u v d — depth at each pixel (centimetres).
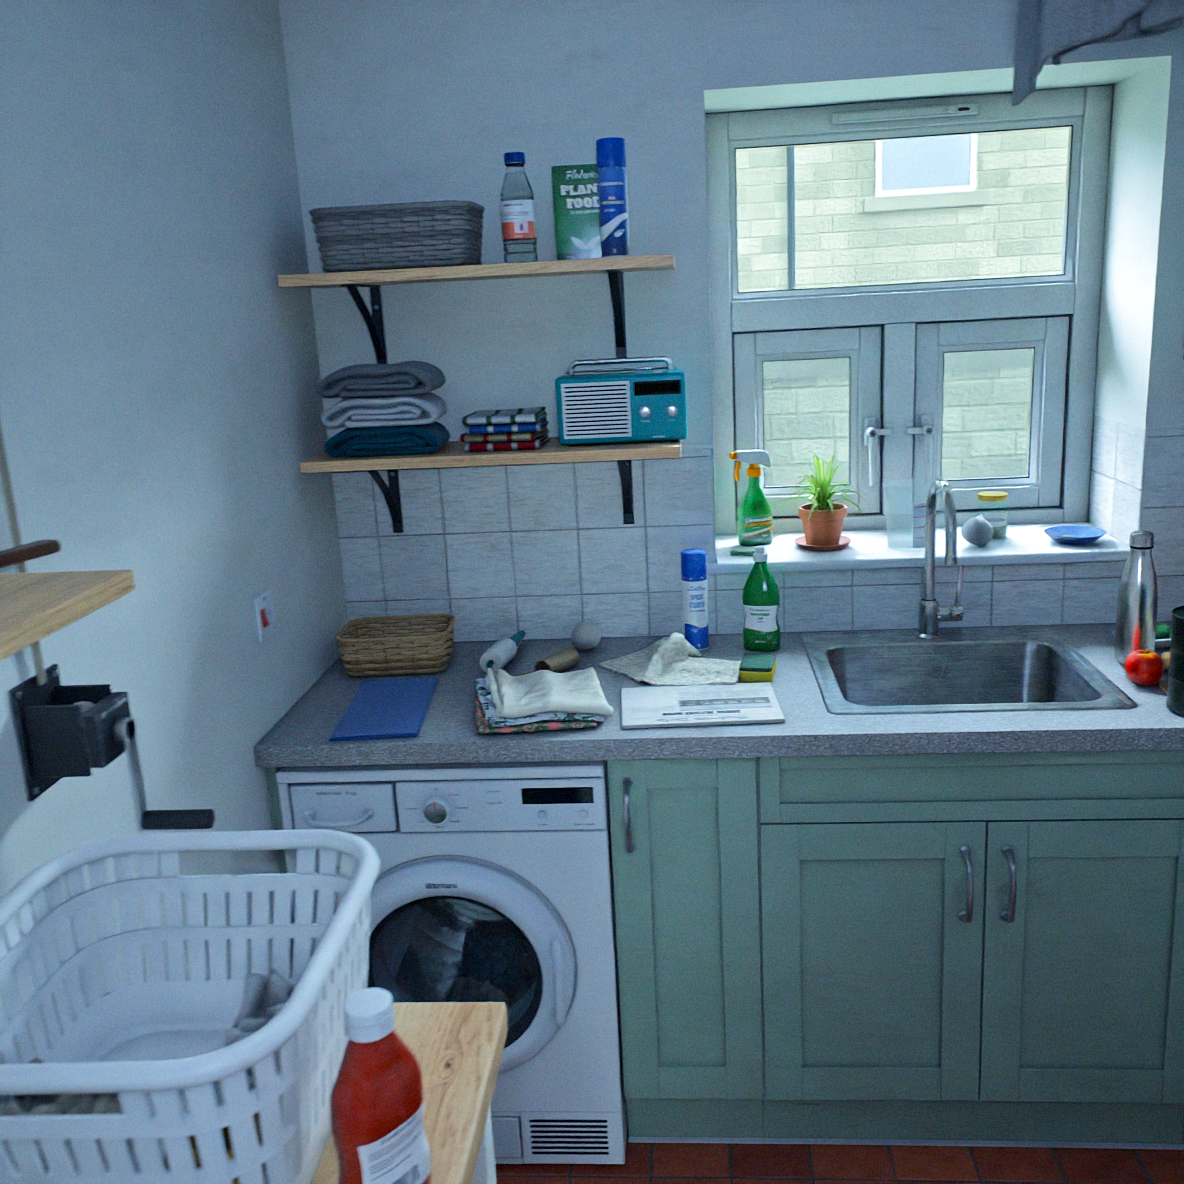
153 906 124.0
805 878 207.9
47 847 139.2
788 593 253.8
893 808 202.5
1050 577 248.8
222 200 199.0
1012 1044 212.3
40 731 134.3
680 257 237.8
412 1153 96.2
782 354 272.5
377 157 237.2
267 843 121.4
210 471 190.0
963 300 264.5
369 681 234.4
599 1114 220.5
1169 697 198.0
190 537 181.5
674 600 256.1
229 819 193.1
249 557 205.5
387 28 231.0
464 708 217.7
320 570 244.7
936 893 206.8
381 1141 93.1
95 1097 101.4
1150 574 216.7
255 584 207.9
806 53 226.6
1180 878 201.9
